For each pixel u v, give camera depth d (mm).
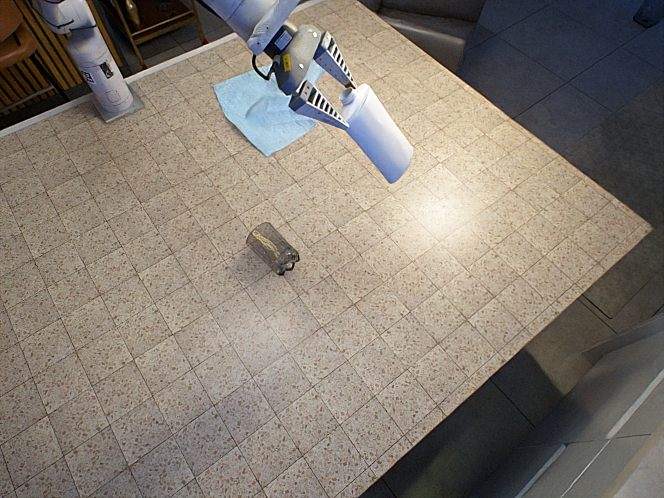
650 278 1954
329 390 851
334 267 988
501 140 1196
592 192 1110
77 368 864
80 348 885
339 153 1162
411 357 887
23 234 1018
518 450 1437
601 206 1088
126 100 1202
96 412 824
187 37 2777
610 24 2926
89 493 757
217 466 781
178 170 1123
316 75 1278
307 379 861
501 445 1600
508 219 1064
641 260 2000
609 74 2666
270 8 532
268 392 848
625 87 2608
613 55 2760
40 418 817
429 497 1512
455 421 1640
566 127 2431
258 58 1353
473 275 984
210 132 1192
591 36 2856
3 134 1179
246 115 1218
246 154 1154
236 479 771
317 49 636
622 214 1077
